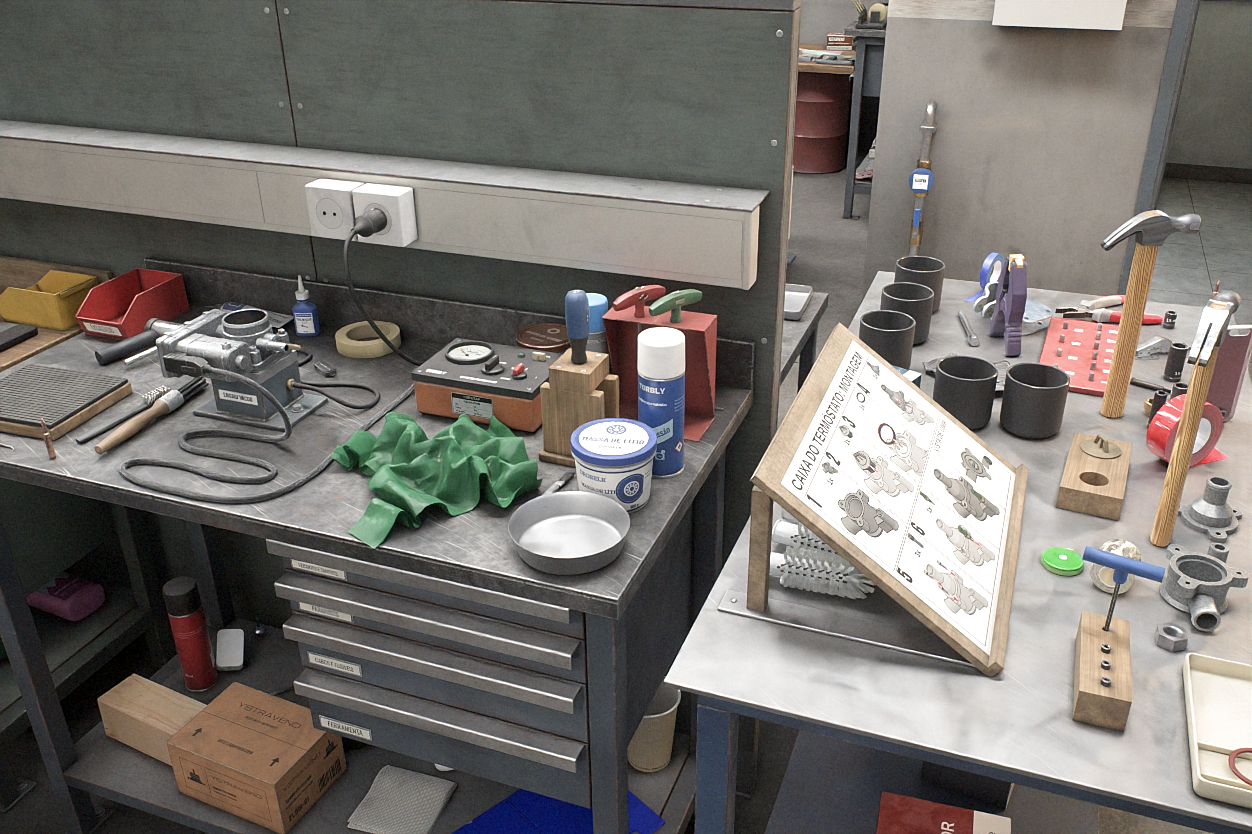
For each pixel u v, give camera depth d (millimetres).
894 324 1922
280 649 2332
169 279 2025
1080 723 1149
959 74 3318
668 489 1495
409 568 1381
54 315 2099
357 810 1934
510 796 1959
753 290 1704
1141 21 3088
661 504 1461
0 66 2053
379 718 1627
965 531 1383
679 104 1618
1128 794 1063
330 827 1909
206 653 2195
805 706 1176
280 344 1625
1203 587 1288
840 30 6368
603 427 1460
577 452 1407
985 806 1926
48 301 2089
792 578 1336
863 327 1869
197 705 2055
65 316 2106
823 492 1262
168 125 1972
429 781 1977
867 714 1164
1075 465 1551
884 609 1322
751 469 1847
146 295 1976
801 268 4864
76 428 1671
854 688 1200
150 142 1932
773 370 1752
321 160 1808
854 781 1980
